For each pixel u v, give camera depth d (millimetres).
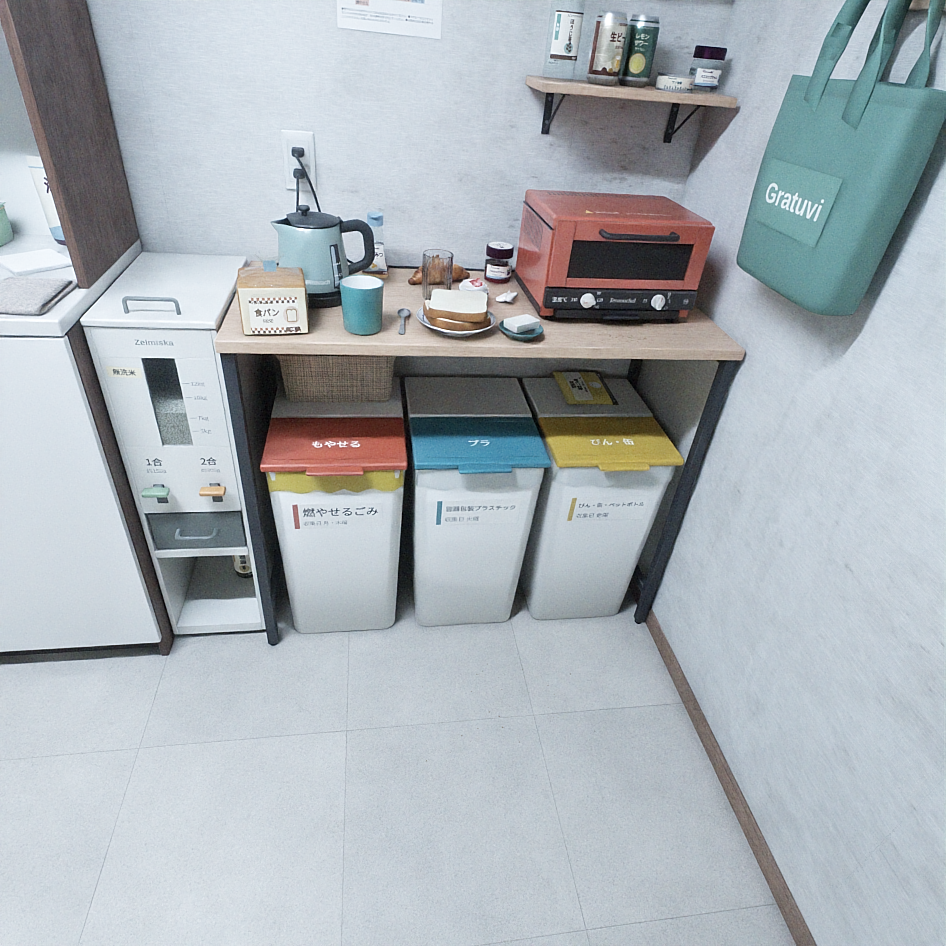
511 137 1441
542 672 1643
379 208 1489
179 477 1346
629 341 1289
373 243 1329
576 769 1434
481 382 1707
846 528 1051
